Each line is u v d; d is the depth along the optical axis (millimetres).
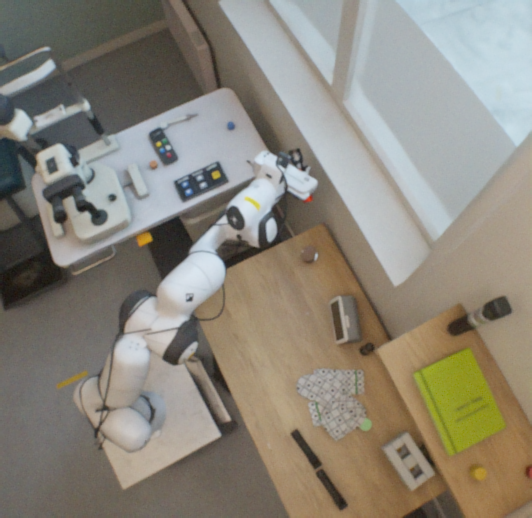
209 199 1564
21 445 2033
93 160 1606
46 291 2298
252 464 1997
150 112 2664
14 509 1927
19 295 2148
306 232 1582
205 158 1601
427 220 1194
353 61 1172
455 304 924
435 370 836
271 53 1444
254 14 1509
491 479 778
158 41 2864
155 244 2343
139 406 1249
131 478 1425
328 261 1544
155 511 1931
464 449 799
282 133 1631
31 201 2309
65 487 1967
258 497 1947
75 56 2752
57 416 2081
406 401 834
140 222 1523
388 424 1360
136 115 2660
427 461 1307
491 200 656
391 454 1273
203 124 1652
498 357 837
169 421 1487
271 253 1559
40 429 2060
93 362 2169
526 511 727
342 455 1333
